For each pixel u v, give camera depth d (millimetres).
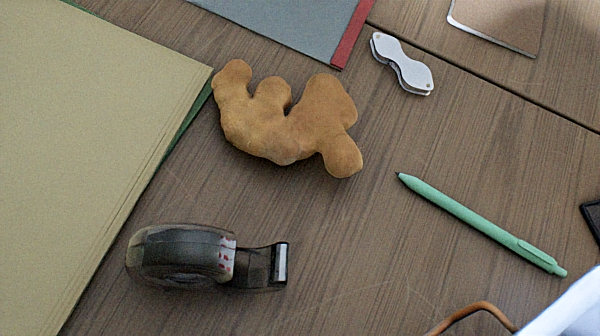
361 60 538
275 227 447
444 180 490
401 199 475
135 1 531
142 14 525
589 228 489
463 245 463
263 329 409
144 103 469
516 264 463
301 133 451
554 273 464
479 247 465
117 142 449
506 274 457
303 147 449
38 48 479
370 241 453
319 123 456
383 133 503
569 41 591
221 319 408
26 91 458
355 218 460
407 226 464
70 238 408
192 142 471
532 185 501
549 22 599
